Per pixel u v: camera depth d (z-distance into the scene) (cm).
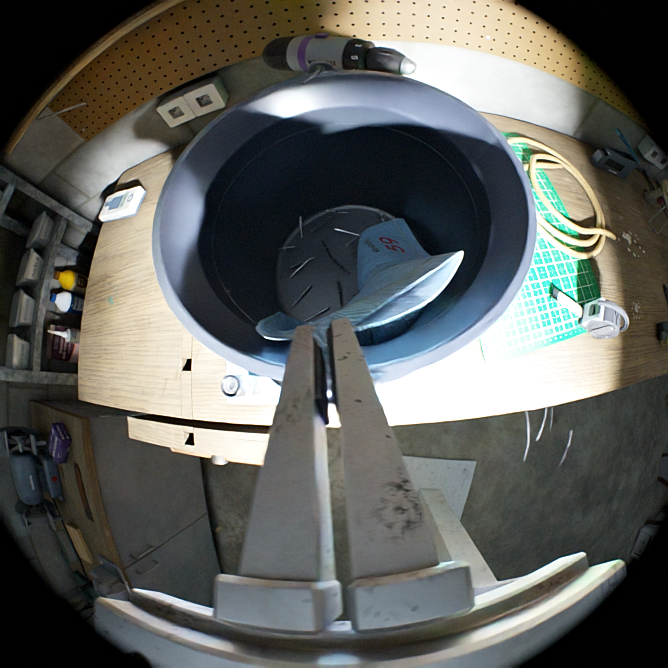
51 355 69.5
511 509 102.8
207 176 22.6
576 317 33.7
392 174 31.9
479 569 46.6
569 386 32.7
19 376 40.9
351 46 19.5
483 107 41.7
